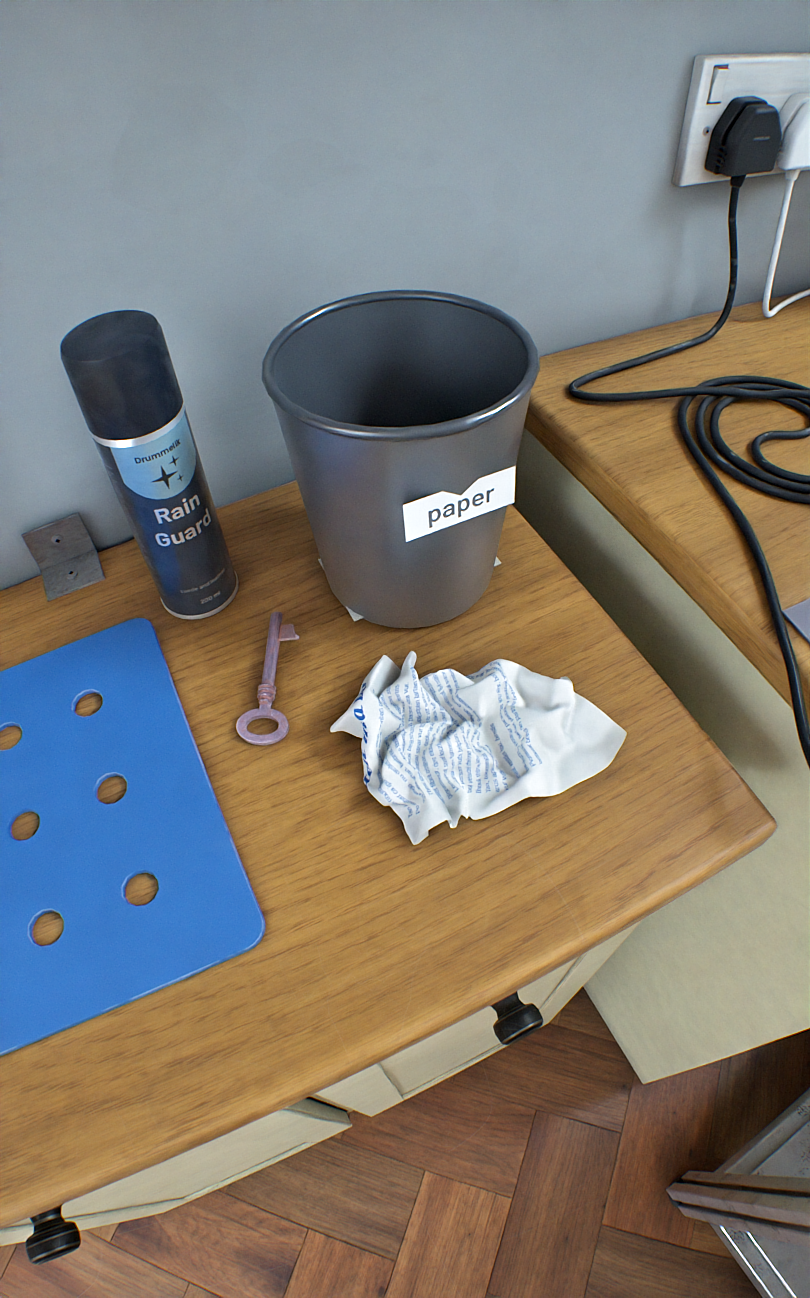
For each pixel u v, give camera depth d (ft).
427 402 1.396
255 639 1.415
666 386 1.668
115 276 1.186
